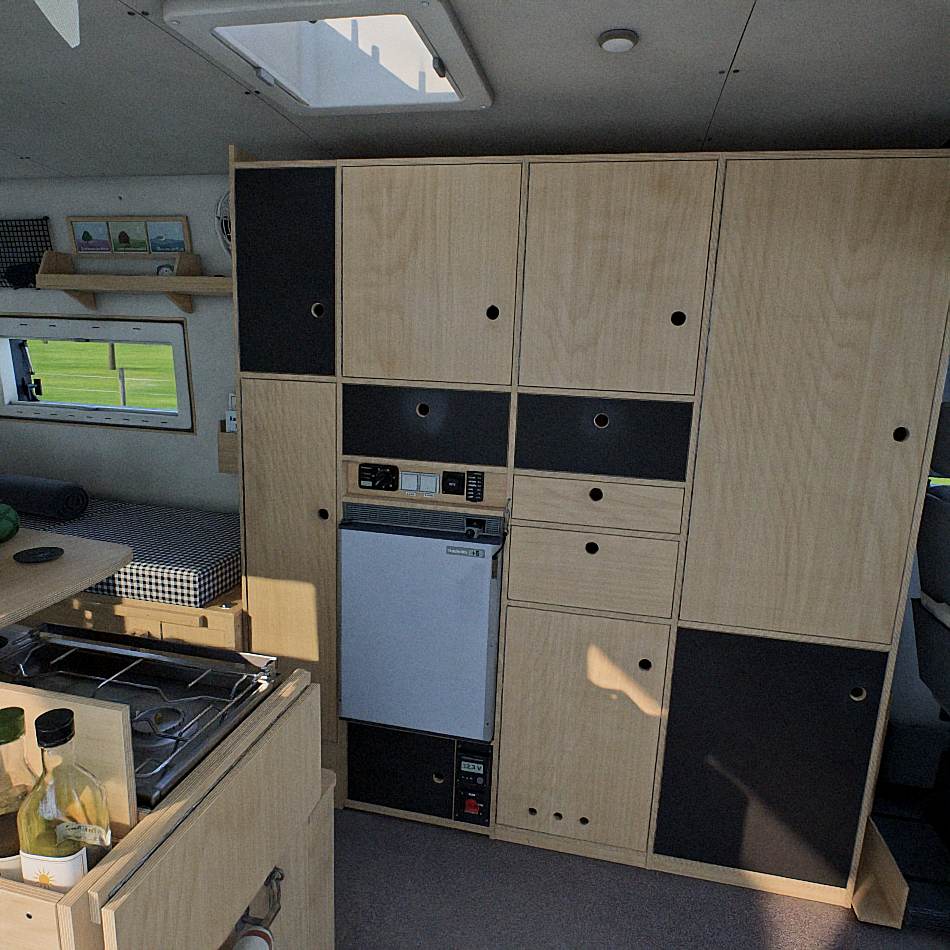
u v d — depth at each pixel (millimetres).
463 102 1400
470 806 1766
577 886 1655
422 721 1750
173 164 2013
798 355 1419
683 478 1518
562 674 1671
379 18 1402
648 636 1604
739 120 1481
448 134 1659
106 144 1859
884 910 1585
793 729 1568
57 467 2582
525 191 1480
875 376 1393
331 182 1572
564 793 1731
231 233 1650
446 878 1664
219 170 2049
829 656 1519
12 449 2615
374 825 1838
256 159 1709
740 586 1535
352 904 1575
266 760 844
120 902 595
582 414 1542
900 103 1347
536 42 1163
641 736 1655
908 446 1404
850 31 1074
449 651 1695
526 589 1651
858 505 1447
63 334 2443
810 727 1558
